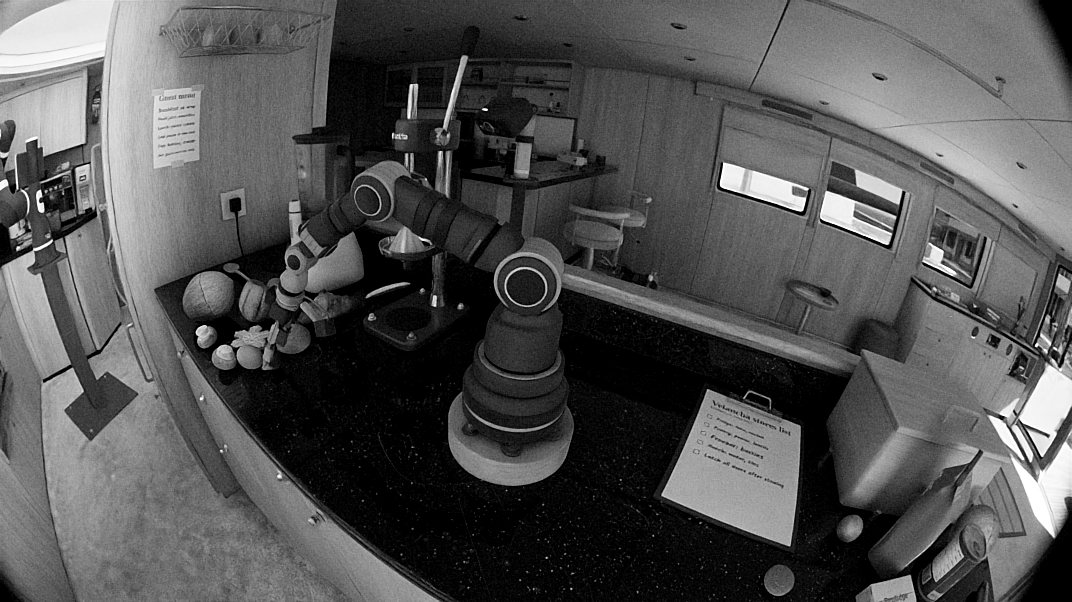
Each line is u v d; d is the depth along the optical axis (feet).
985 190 4.186
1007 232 4.140
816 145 7.678
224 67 2.406
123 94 1.606
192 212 2.645
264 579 2.668
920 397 1.140
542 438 1.544
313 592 2.745
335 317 2.444
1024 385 3.343
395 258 2.157
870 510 1.122
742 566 1.052
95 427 3.242
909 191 6.386
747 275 10.030
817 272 8.846
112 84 1.465
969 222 5.211
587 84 10.538
